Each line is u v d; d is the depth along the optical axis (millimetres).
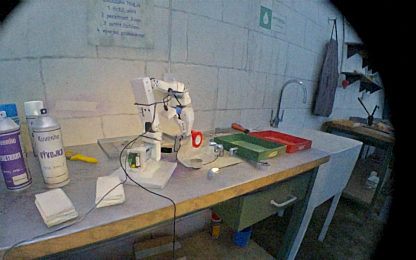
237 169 623
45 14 638
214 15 975
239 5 1025
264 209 716
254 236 1546
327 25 1508
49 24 659
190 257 1144
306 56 1470
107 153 684
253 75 1246
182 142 687
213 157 714
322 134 1374
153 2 811
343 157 974
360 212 1793
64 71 744
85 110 835
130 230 402
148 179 514
